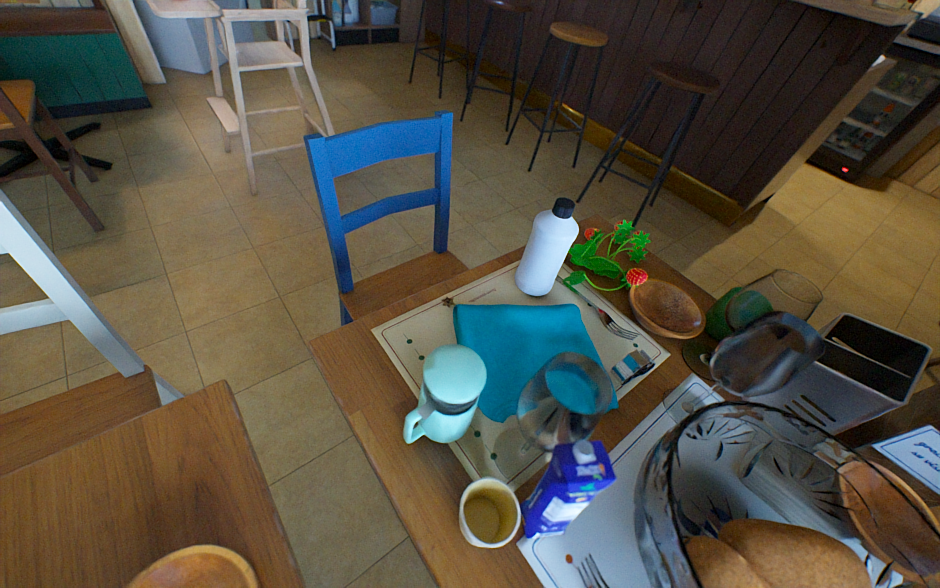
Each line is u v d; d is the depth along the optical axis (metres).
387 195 2.053
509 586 0.384
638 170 2.624
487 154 2.513
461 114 2.767
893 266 2.250
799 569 0.365
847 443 0.549
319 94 1.813
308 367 1.312
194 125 2.270
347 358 0.534
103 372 1.206
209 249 1.618
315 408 1.219
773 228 2.362
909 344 0.518
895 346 0.530
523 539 0.412
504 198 2.186
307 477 1.082
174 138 2.149
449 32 3.595
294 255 1.661
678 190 2.459
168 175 1.918
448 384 0.376
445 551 0.397
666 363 0.604
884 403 0.433
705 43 2.046
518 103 3.184
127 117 2.231
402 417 0.487
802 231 2.384
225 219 1.756
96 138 2.049
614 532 0.430
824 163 3.060
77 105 2.136
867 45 1.603
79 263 1.479
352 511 1.041
